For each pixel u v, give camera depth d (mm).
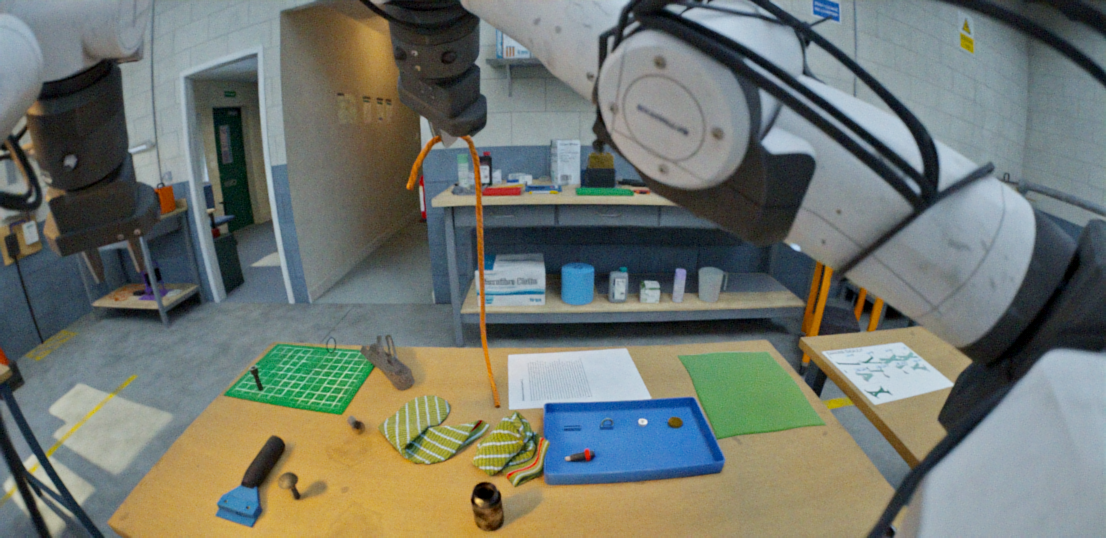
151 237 2340
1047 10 1460
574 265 2451
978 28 2015
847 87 2398
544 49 226
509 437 547
